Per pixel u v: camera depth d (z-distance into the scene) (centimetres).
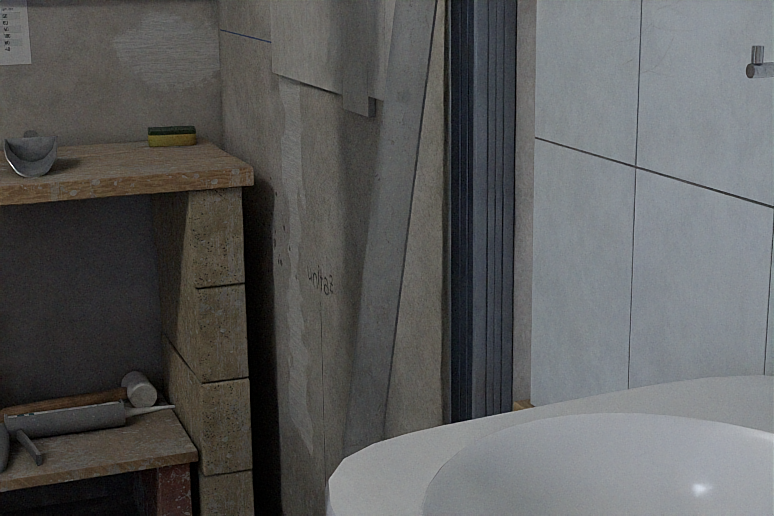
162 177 226.6
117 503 276.9
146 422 257.5
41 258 263.9
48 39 254.7
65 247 265.2
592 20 122.6
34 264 263.7
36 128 257.7
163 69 264.2
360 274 197.2
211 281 235.4
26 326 266.0
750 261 103.3
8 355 266.0
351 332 204.1
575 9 125.5
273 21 223.4
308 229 220.4
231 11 254.6
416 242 174.0
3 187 217.2
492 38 139.1
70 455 241.4
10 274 262.4
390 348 154.4
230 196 233.1
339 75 193.3
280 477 255.3
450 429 91.3
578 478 90.8
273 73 231.0
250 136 250.5
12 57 252.8
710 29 105.2
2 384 266.9
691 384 97.6
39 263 264.0
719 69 104.6
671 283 114.4
